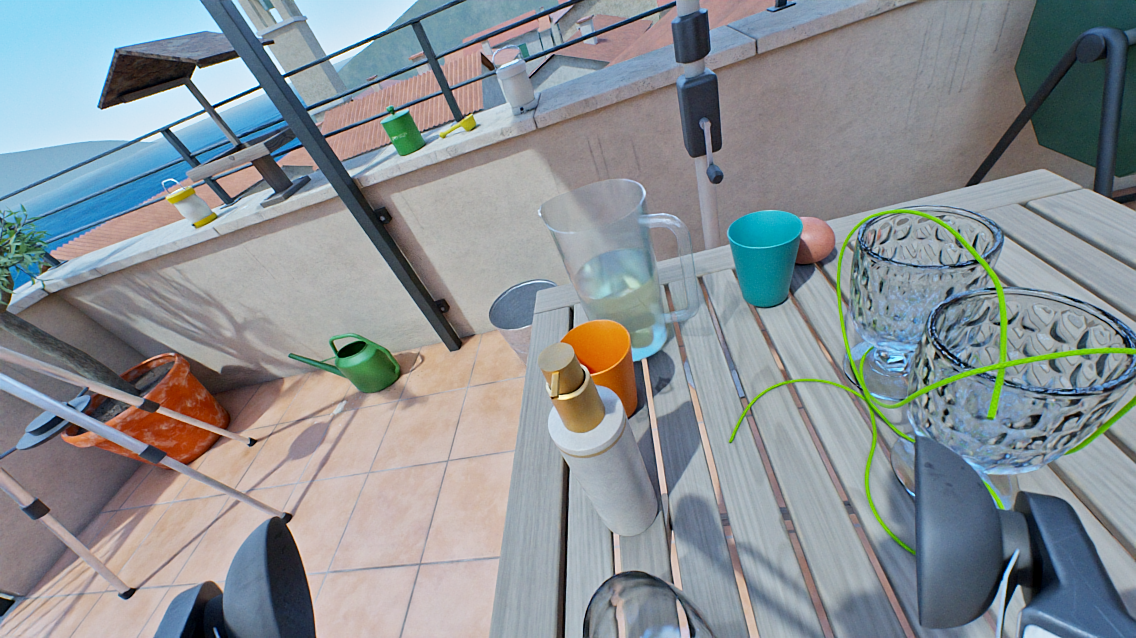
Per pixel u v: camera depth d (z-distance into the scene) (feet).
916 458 0.352
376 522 4.321
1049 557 0.231
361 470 4.926
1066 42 3.016
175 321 6.266
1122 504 0.916
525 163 4.506
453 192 4.754
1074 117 3.073
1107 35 2.578
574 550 1.207
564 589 1.190
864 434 1.192
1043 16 3.132
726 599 1.012
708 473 1.252
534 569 1.198
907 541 0.985
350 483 4.830
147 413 5.420
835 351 1.419
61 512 5.571
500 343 5.881
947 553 0.254
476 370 5.612
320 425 5.793
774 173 4.486
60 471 5.641
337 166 4.373
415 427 5.174
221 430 5.523
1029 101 3.154
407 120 4.417
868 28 3.623
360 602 3.745
